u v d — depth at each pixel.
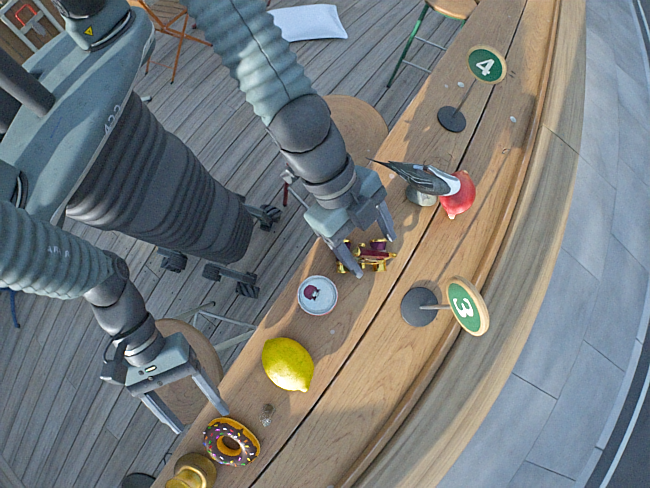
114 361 0.247
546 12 0.769
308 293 0.387
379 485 0.371
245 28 0.214
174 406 0.687
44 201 0.312
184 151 0.707
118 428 1.245
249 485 0.409
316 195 0.373
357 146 0.886
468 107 0.606
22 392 1.233
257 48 0.230
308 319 0.492
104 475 1.143
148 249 1.524
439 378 0.422
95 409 1.263
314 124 0.291
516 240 0.477
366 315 0.494
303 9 1.849
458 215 0.540
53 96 0.344
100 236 1.538
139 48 0.401
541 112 0.588
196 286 1.480
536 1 0.787
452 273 0.512
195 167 0.769
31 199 0.303
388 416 0.449
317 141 0.313
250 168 1.647
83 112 0.340
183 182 0.712
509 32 0.702
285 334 0.485
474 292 0.286
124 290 0.297
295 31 1.823
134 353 0.297
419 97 0.608
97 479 1.129
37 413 1.206
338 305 0.498
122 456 1.196
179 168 0.694
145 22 0.405
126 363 0.312
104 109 0.352
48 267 0.178
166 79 1.840
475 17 0.711
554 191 0.505
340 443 0.436
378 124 0.906
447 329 0.479
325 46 1.905
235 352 1.401
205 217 0.883
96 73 0.360
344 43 1.916
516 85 0.637
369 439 0.438
